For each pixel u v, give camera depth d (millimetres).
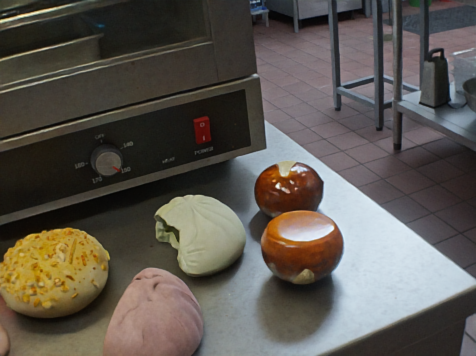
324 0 4507
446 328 466
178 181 666
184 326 406
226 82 608
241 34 588
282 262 453
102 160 567
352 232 536
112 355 391
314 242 450
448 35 4079
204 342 429
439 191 2180
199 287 490
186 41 573
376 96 2648
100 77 550
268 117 3020
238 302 467
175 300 410
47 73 534
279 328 434
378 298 450
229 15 574
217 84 605
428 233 1946
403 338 433
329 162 2497
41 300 448
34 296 447
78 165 576
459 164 2349
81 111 556
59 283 448
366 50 3910
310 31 4514
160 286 416
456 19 4461
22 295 449
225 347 422
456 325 471
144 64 562
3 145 539
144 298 411
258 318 447
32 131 548
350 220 555
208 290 485
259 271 501
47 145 555
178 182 664
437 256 487
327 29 4518
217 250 493
